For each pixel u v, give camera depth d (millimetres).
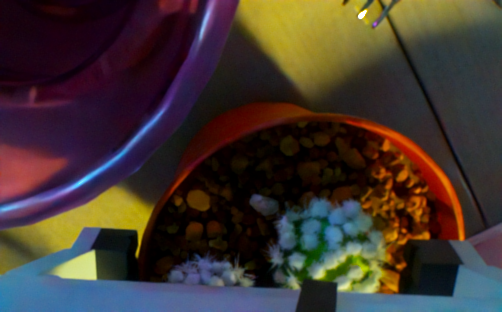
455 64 216
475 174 235
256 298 116
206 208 173
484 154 231
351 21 211
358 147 168
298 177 173
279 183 173
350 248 142
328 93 223
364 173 172
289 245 150
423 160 161
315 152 167
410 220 178
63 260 154
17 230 252
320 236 147
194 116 229
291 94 224
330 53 216
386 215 177
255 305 114
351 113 226
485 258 231
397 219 176
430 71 218
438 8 208
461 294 144
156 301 117
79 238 167
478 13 208
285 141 164
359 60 217
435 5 208
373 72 219
